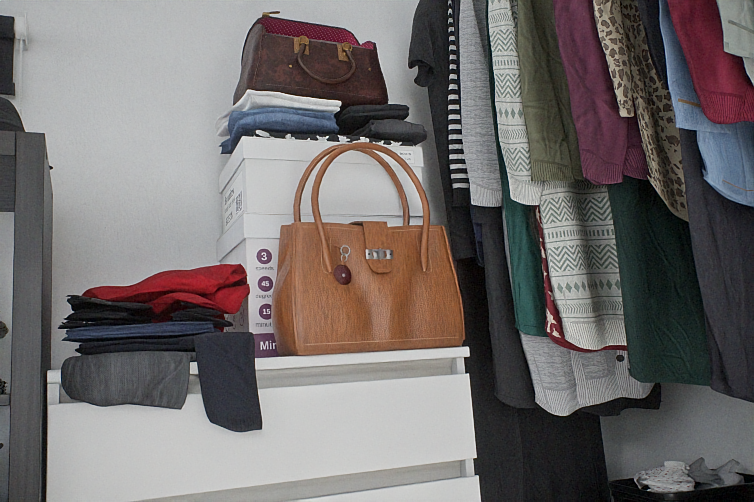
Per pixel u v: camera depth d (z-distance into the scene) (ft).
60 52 5.044
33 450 3.151
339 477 3.948
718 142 3.225
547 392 4.588
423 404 4.092
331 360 3.916
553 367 4.608
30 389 3.193
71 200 4.878
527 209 4.688
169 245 5.068
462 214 5.200
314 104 4.747
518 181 4.300
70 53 5.069
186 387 3.534
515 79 4.385
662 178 3.613
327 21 5.911
